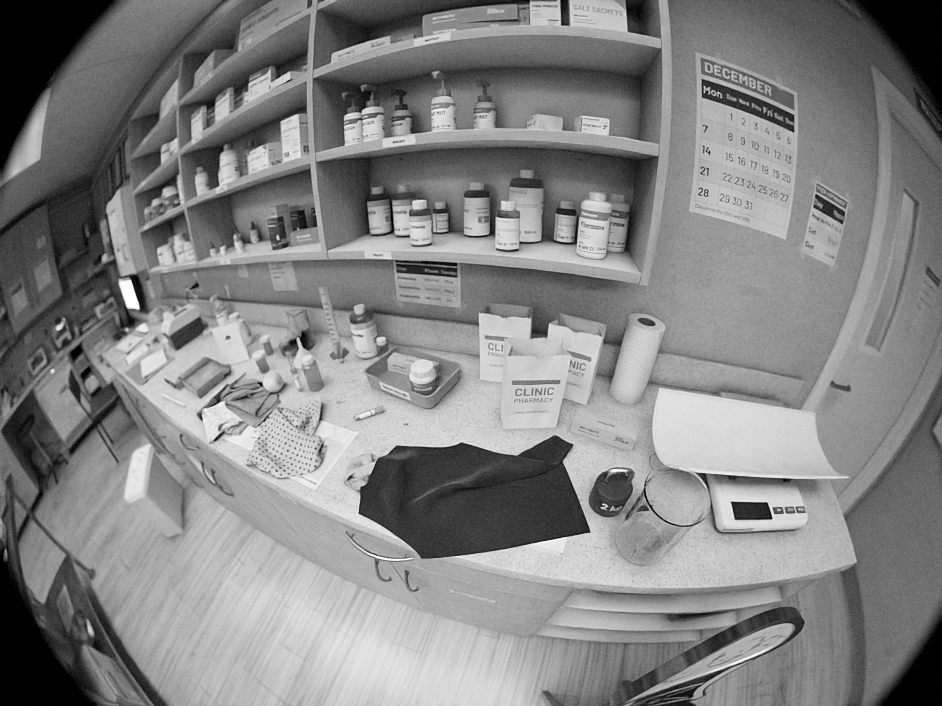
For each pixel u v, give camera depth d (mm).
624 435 648
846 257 471
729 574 385
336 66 417
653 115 412
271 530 1009
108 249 993
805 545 374
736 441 572
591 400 807
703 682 332
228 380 850
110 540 804
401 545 511
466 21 366
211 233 851
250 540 1199
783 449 532
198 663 545
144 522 1043
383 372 892
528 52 421
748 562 393
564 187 663
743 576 373
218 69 405
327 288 850
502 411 753
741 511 443
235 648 705
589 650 891
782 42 230
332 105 528
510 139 463
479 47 404
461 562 481
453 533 507
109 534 831
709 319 734
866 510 771
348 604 1039
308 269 988
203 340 1083
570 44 360
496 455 656
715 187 550
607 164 604
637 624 711
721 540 448
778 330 672
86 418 1374
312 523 671
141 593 673
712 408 625
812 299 583
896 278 431
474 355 979
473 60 476
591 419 692
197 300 1259
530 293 845
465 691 767
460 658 889
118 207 731
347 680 744
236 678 579
